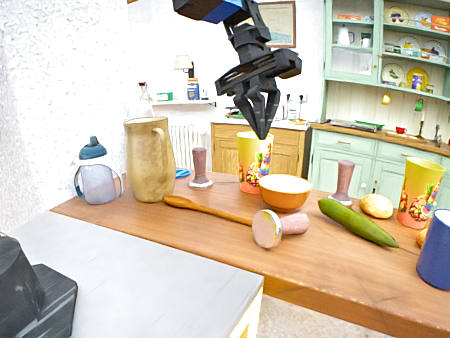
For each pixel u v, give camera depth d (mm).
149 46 2931
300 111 2490
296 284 381
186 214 566
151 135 542
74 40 557
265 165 594
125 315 316
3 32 424
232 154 2696
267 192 525
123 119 776
